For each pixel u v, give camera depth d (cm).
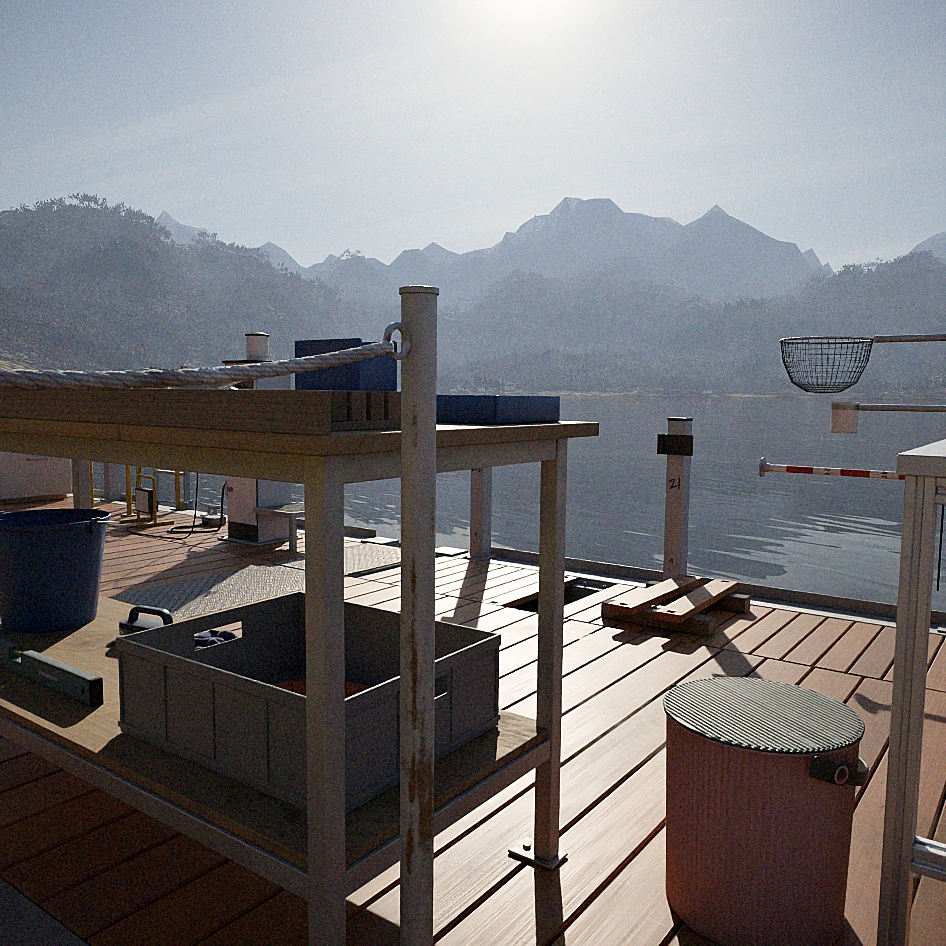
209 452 109.4
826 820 122.6
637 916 133.6
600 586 374.5
